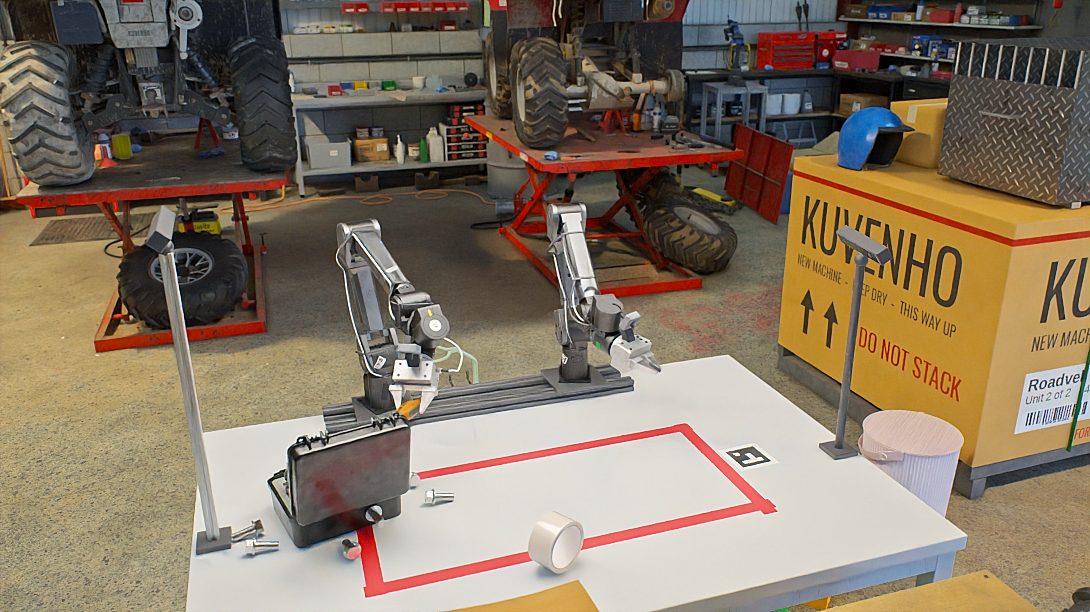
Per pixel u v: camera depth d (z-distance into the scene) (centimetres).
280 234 657.1
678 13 543.2
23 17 430.8
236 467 185.8
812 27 937.2
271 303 513.3
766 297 517.2
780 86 948.5
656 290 524.1
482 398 209.3
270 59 421.7
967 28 786.6
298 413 380.4
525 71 483.4
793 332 404.0
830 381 388.5
